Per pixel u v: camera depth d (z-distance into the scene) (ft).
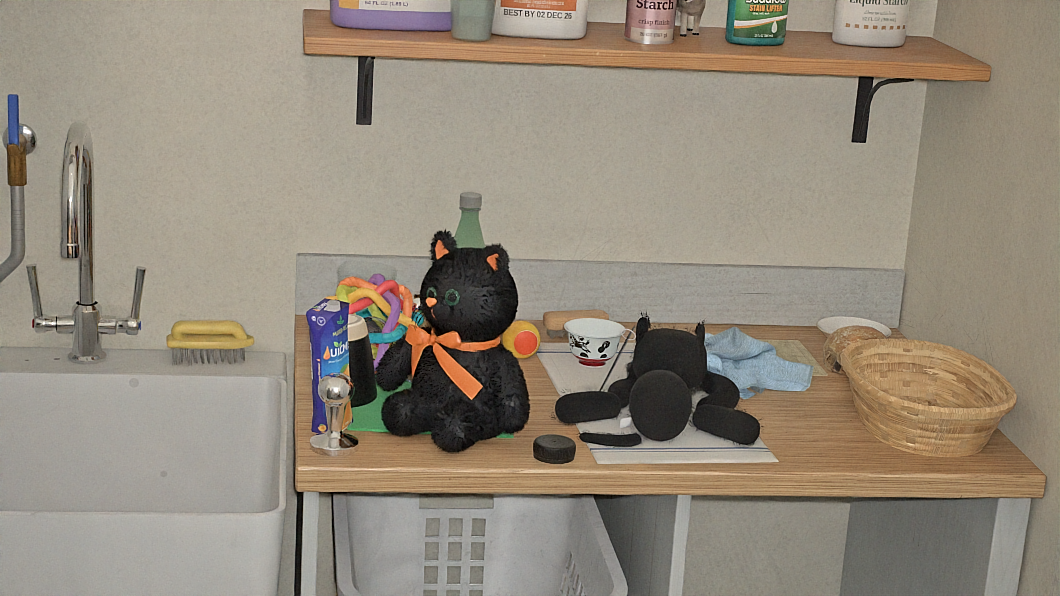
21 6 8.227
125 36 8.322
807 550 9.513
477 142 8.665
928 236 8.781
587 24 8.454
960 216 8.375
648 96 8.701
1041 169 7.498
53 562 6.931
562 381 8.032
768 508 9.415
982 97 8.147
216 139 8.510
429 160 8.662
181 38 8.355
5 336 8.661
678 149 8.796
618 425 7.555
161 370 8.457
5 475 8.420
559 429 7.487
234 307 8.756
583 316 8.625
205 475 8.540
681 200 8.873
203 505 8.573
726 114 8.774
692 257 8.965
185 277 8.684
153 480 8.514
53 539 6.897
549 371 8.151
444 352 7.144
